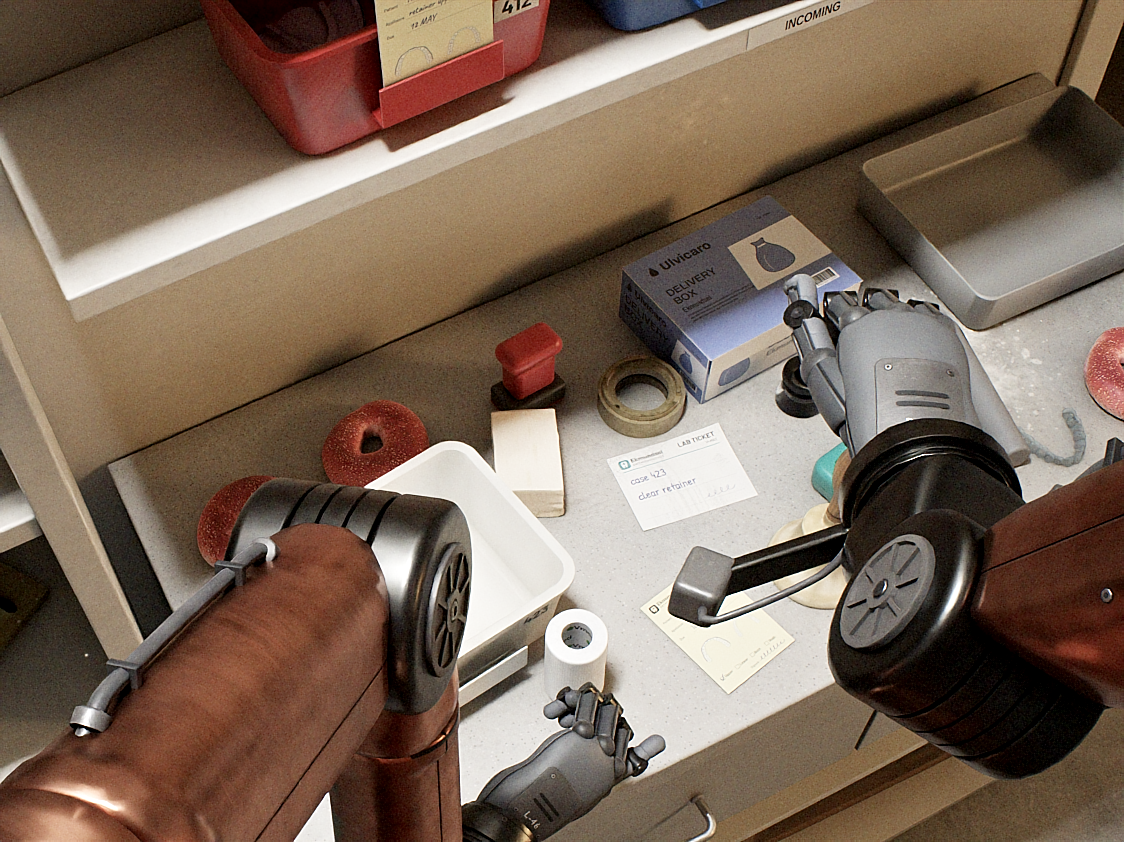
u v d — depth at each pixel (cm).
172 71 87.4
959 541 40.4
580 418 116.1
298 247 110.7
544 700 102.5
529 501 109.5
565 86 81.0
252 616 50.2
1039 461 106.6
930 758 166.9
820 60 117.6
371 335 122.7
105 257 78.9
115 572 118.8
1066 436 107.4
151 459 120.9
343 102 77.4
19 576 107.9
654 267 116.0
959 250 119.3
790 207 125.5
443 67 76.3
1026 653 37.6
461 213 115.1
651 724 100.1
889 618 41.6
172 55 88.3
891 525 45.7
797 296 59.1
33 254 100.5
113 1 87.0
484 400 118.7
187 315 111.7
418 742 64.9
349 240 112.4
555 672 98.1
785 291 60.0
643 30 82.8
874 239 121.9
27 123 86.8
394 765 66.5
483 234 118.2
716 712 99.7
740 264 114.7
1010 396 110.4
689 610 50.4
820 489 107.5
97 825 38.7
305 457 118.4
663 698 101.0
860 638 42.6
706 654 102.2
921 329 53.7
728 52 82.9
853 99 123.5
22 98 88.3
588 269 125.1
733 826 144.4
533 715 102.0
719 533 107.9
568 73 81.6
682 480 111.1
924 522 42.8
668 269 115.6
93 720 43.3
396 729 63.9
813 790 145.0
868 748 146.5
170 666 47.0
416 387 120.6
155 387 116.8
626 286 117.4
